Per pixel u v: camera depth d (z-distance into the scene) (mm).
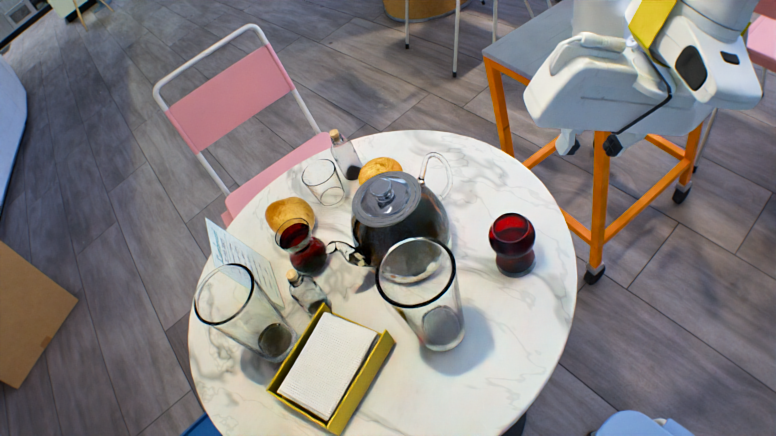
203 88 1261
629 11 349
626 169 1562
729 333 1117
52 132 3493
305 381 599
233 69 1275
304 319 704
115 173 2668
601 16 942
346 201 829
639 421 697
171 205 2268
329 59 2638
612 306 1292
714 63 291
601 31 966
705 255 1276
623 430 698
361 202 646
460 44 2334
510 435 1155
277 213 779
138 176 2549
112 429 1554
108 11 5386
